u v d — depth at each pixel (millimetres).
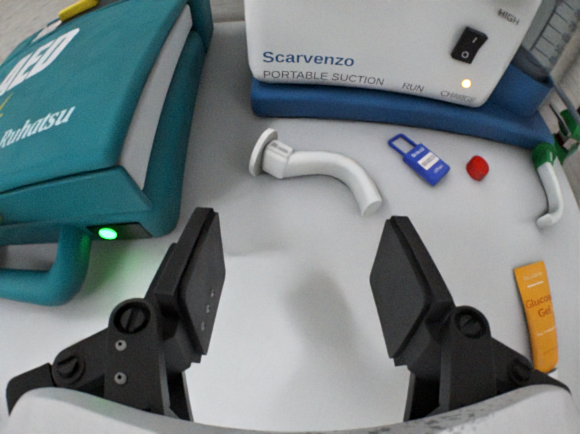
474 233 162
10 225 113
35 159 75
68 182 84
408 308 67
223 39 249
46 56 116
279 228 160
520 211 172
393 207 168
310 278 148
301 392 122
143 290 141
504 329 134
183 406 54
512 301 141
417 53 136
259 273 148
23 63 121
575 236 164
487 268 152
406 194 173
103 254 148
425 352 59
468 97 161
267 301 142
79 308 132
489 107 183
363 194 154
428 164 173
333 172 166
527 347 126
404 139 193
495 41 112
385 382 124
